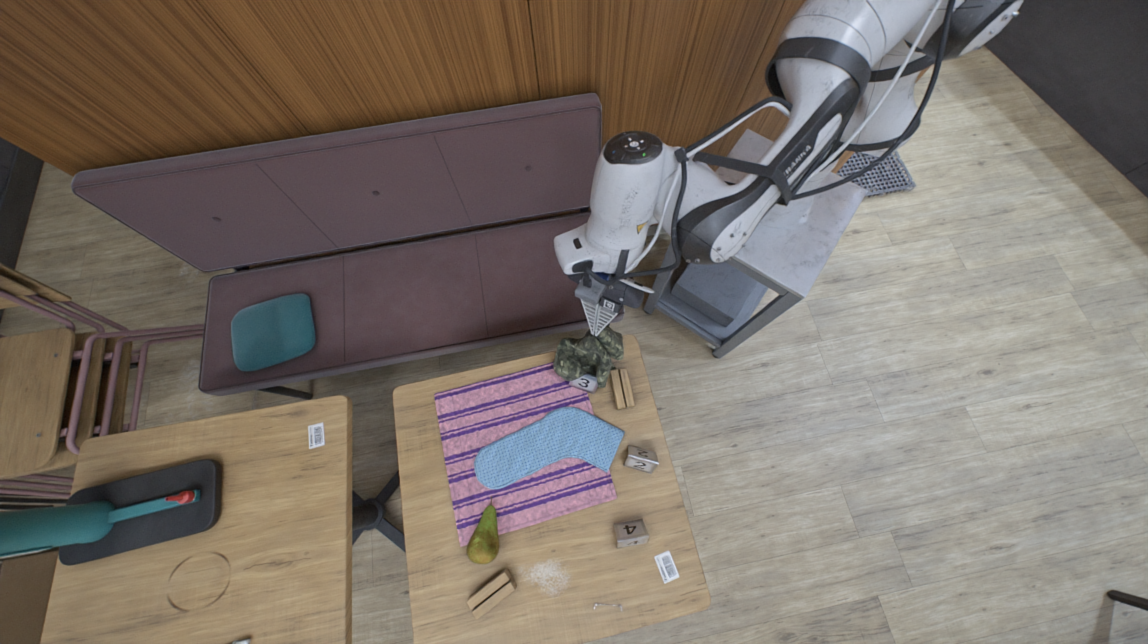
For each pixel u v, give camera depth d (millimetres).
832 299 1804
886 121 739
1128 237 1897
